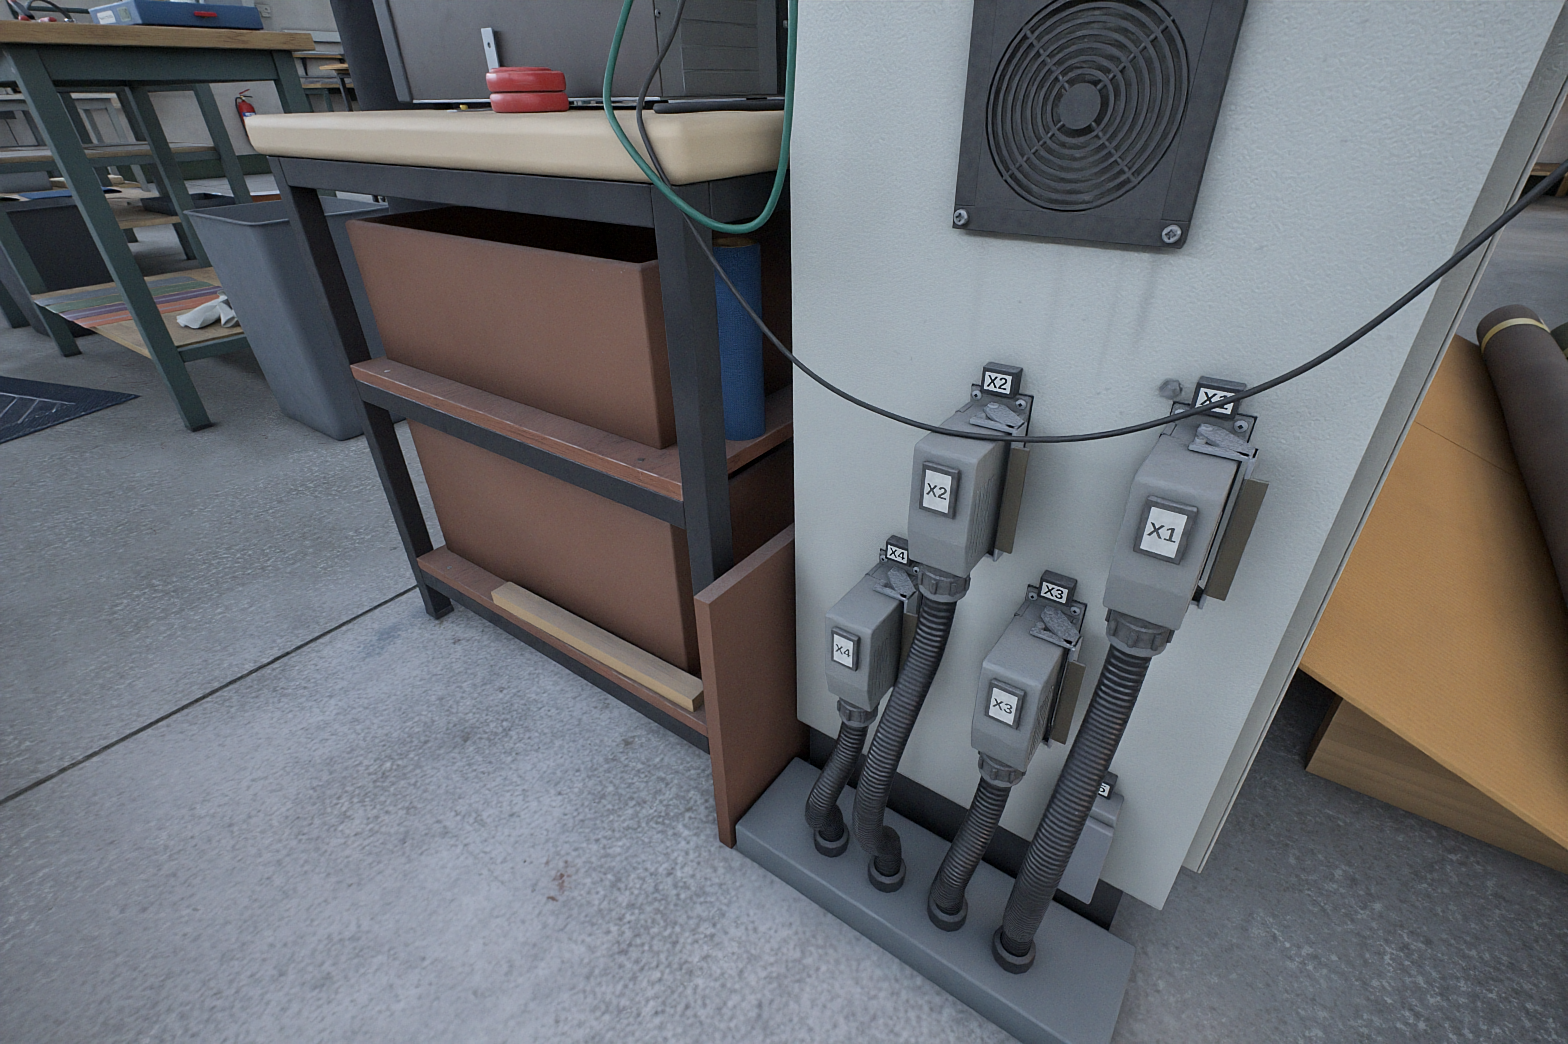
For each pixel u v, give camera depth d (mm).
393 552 1306
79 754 913
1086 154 408
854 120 478
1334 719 816
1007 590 568
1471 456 990
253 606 1174
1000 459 469
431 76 841
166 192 3576
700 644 643
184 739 932
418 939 706
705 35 685
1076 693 515
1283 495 423
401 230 788
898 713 526
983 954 642
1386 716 531
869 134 476
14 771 891
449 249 747
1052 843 459
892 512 602
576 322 676
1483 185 354
